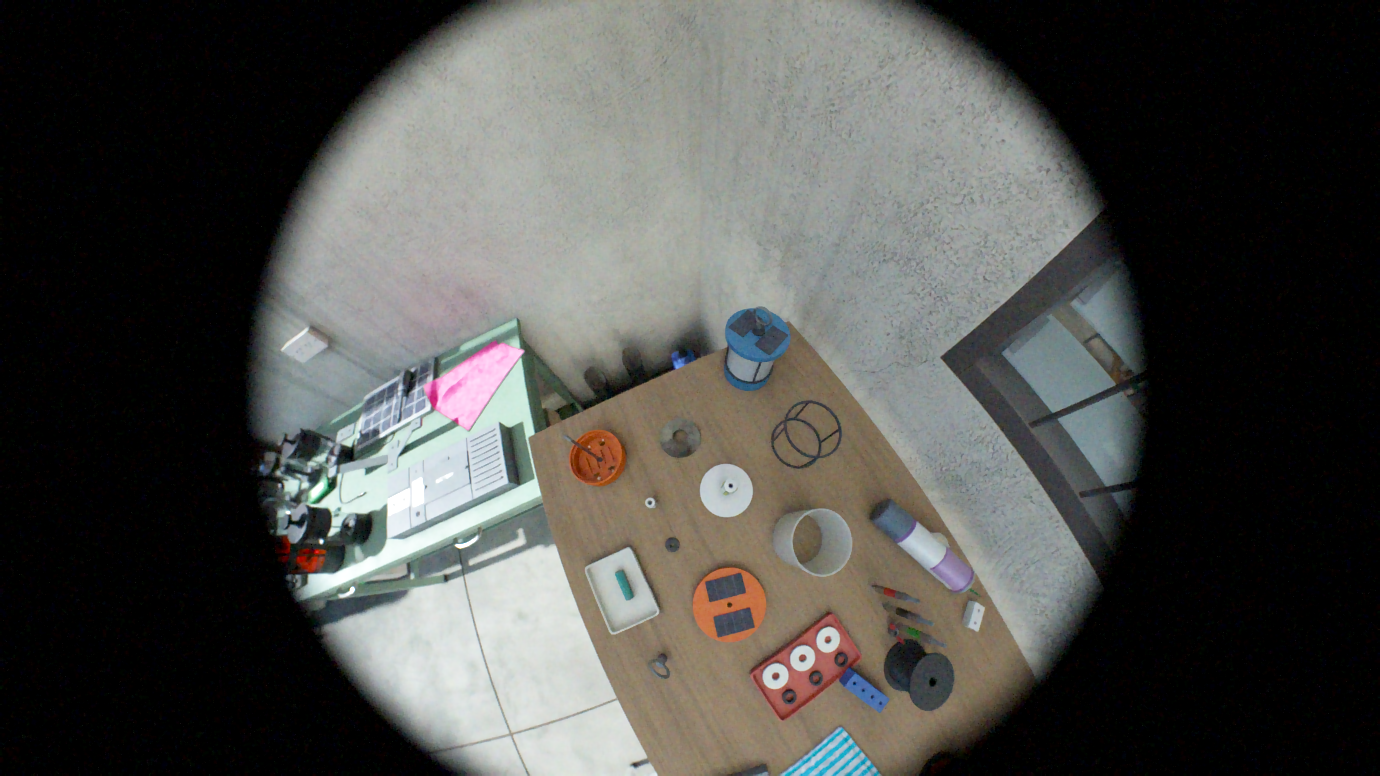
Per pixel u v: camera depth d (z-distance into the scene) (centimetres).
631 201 69.6
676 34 37.8
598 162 56.2
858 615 34.3
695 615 34.7
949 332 31.9
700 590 36.6
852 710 26.9
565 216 63.9
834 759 23.0
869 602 35.1
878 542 39.8
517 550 108.7
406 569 96.1
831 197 39.5
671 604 36.4
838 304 50.7
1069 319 198.2
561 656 87.1
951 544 38.3
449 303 63.8
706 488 45.2
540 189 54.8
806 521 42.4
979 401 30.8
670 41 38.7
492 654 84.2
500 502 52.4
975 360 29.6
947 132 19.8
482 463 52.2
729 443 49.5
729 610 35.0
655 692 29.7
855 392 56.8
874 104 24.7
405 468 54.9
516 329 77.6
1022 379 28.4
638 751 68.6
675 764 24.0
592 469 46.7
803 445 49.0
